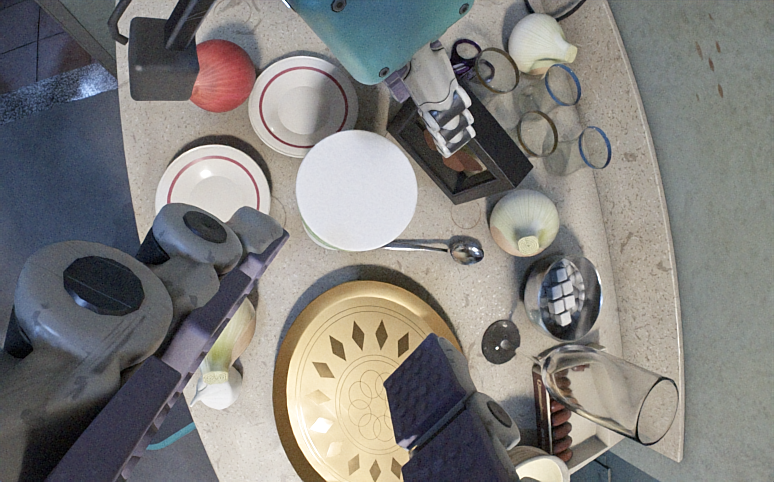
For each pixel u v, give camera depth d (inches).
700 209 12.55
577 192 17.30
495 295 15.66
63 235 37.82
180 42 3.78
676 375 14.50
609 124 15.74
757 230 10.22
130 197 40.85
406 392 3.22
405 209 8.08
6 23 34.10
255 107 12.36
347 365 13.51
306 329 13.12
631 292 16.78
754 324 10.76
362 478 13.47
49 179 37.27
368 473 13.55
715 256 12.23
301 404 12.93
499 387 15.60
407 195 8.11
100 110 39.59
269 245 2.52
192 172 11.87
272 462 12.61
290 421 12.77
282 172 13.22
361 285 13.32
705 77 10.78
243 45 12.85
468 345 15.20
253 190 12.44
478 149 10.55
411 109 11.64
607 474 25.21
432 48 4.87
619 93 14.61
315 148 7.55
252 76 11.37
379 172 7.94
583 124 17.40
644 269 15.69
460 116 6.89
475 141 10.33
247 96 11.73
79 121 38.65
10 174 35.28
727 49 9.54
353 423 13.46
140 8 11.57
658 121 13.51
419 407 2.92
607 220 17.48
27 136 36.12
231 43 10.56
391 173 8.02
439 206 15.01
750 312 10.91
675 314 14.24
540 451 13.58
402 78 5.09
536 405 15.98
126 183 40.71
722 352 12.34
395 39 3.63
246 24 12.89
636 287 16.39
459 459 2.22
